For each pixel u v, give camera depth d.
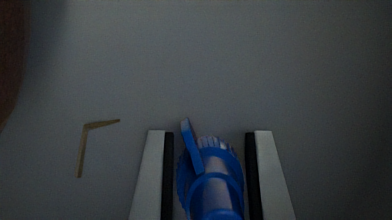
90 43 0.168
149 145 0.162
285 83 0.168
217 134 0.170
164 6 0.166
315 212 0.172
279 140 0.170
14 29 0.130
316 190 0.171
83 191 0.173
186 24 0.166
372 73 0.167
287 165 0.171
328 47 0.166
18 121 0.171
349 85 0.167
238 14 0.166
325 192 0.171
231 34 0.166
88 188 0.173
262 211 0.145
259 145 0.160
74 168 0.172
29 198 0.174
